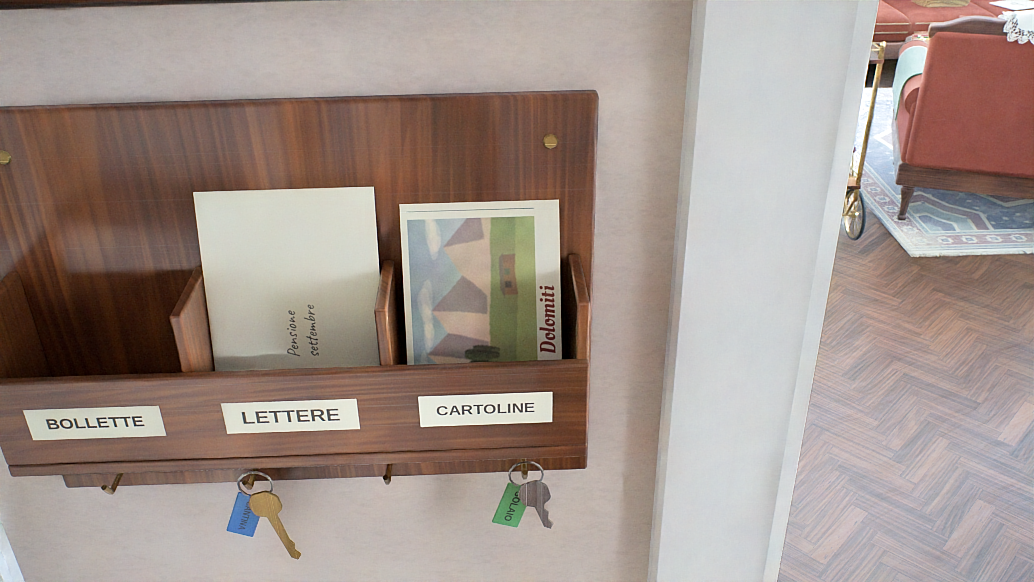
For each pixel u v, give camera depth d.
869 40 0.569
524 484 0.703
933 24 3.614
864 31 0.565
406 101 0.575
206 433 0.604
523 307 0.623
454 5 0.558
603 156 0.611
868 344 3.252
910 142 3.841
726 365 0.681
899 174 3.944
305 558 0.779
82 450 0.607
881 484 2.639
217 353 0.628
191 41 0.562
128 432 0.601
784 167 0.607
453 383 0.592
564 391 0.599
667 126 0.602
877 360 3.167
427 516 0.761
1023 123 3.660
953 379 3.067
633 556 0.793
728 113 0.581
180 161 0.588
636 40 0.573
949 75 3.658
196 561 0.776
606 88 0.588
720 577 0.792
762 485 0.746
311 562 0.781
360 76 0.578
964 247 3.850
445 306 0.621
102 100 0.578
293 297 0.619
